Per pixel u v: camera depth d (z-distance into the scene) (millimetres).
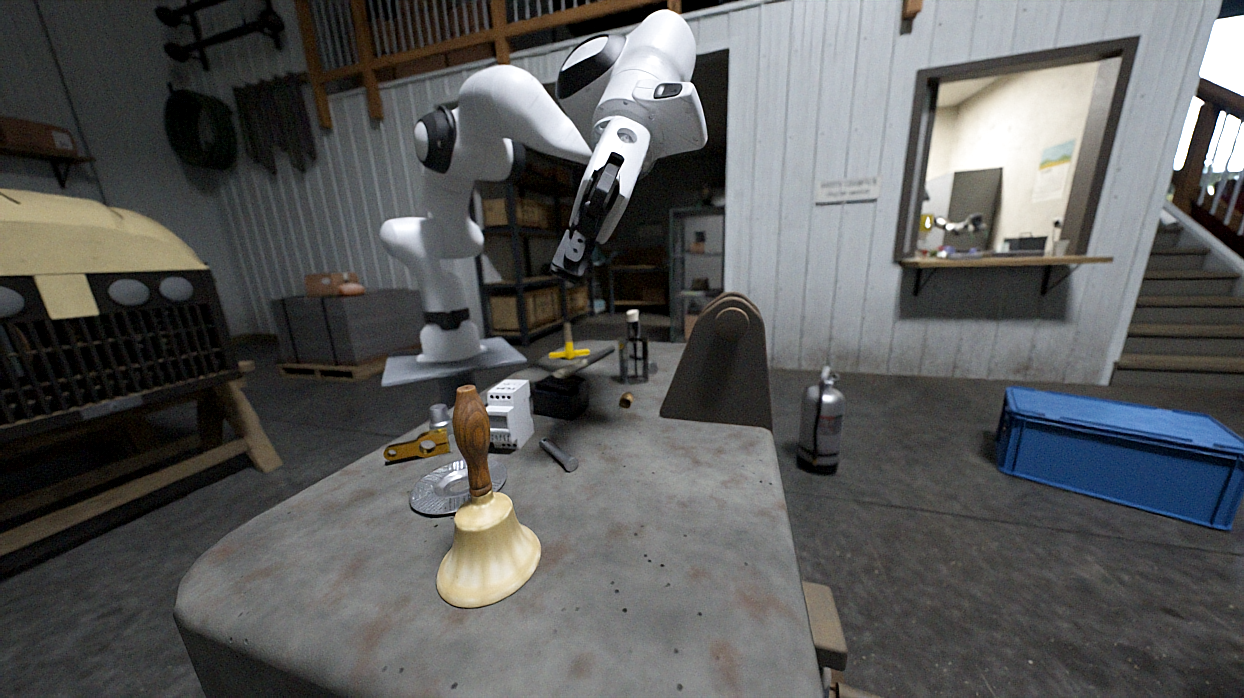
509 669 224
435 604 268
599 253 6829
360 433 2333
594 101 455
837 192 2852
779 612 253
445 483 411
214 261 4999
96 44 4033
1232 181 3099
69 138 3684
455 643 240
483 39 3304
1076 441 1515
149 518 1599
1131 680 881
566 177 5506
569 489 396
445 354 993
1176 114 2247
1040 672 905
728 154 3010
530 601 268
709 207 3539
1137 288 2480
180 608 280
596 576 287
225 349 1620
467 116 660
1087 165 2459
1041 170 3103
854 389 2747
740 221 3122
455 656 233
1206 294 2886
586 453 467
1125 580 1138
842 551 1287
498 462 443
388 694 217
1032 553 1249
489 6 3559
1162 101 2267
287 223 4667
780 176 2959
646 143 367
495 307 4542
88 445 1987
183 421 2626
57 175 3798
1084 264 2548
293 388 3256
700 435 502
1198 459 1321
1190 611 1037
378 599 274
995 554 1251
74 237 1230
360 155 4094
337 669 231
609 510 361
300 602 274
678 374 536
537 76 3334
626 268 6377
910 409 2378
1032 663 925
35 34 3683
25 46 3634
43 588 1259
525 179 4672
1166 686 867
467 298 4255
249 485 1815
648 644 235
